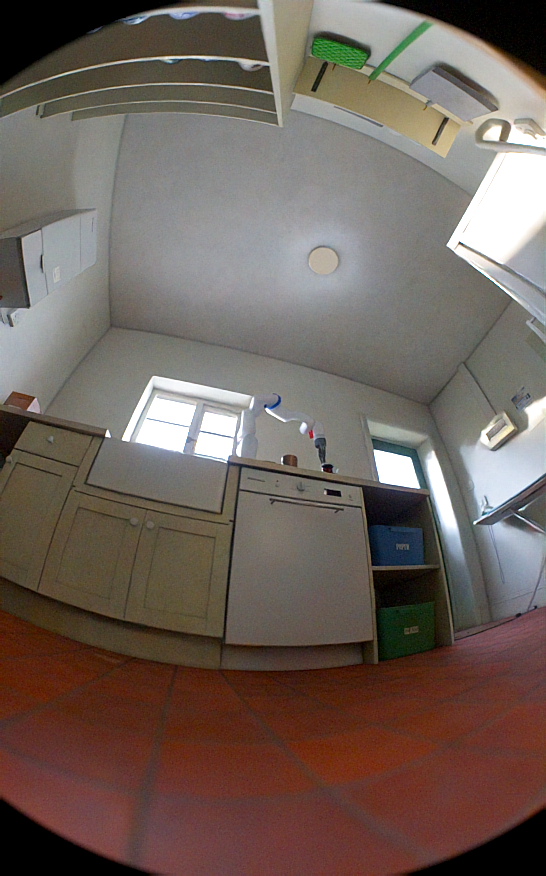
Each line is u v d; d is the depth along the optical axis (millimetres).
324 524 1185
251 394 2423
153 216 1651
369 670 727
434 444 2798
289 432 2281
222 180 1469
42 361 1493
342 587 1024
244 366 2637
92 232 1154
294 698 440
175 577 889
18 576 648
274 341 2695
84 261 1226
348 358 2823
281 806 83
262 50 190
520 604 1435
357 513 1269
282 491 1220
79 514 894
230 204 1636
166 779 102
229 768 142
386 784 99
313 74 401
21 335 1177
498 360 2218
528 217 472
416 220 1628
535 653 338
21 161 472
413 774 104
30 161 524
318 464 2166
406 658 865
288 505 1193
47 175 705
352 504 1285
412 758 134
